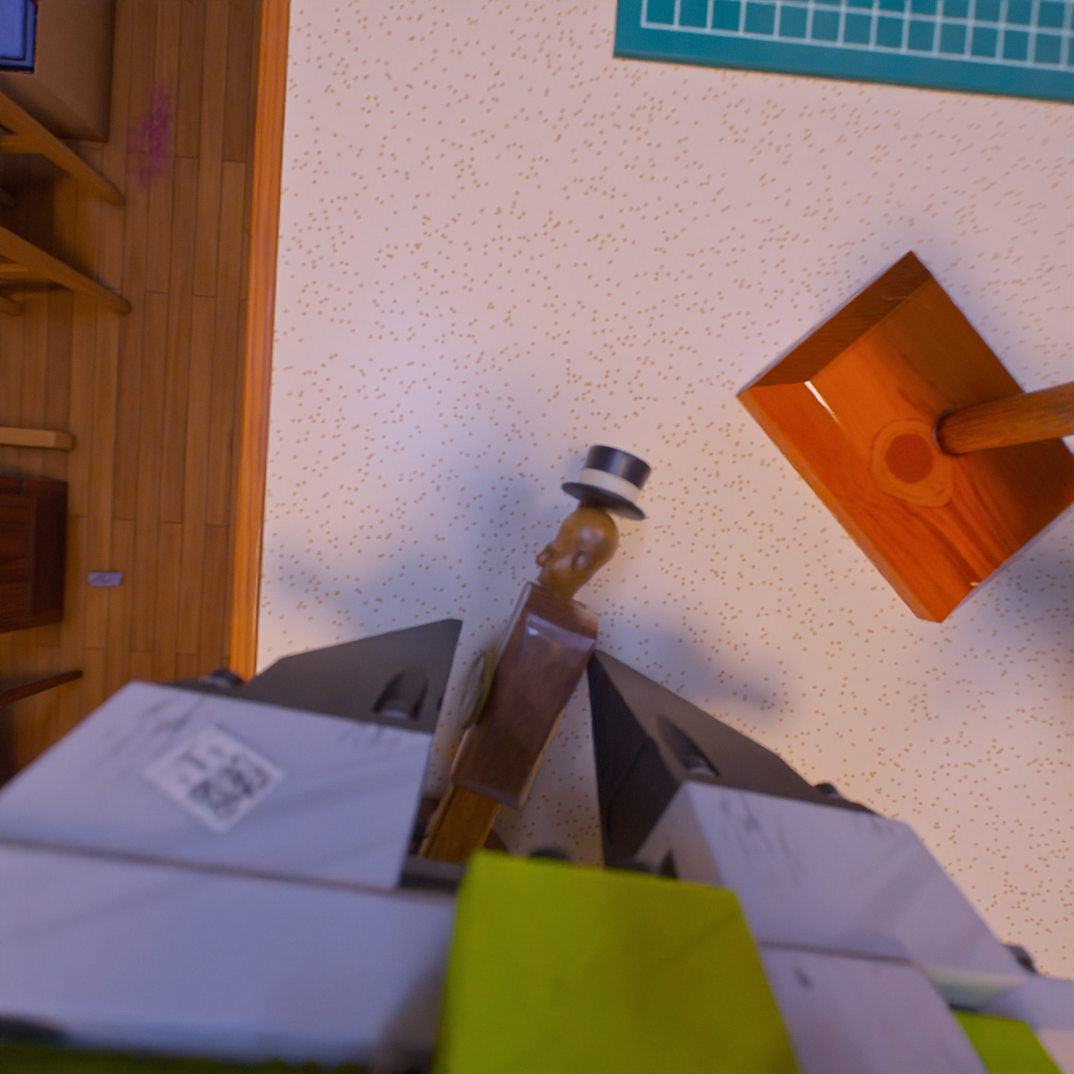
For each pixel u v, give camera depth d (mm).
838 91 164
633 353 165
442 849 123
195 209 1020
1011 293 168
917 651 172
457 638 111
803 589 170
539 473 165
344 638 166
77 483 1033
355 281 161
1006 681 173
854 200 165
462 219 162
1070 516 172
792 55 160
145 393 1031
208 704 58
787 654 170
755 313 166
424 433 164
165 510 1041
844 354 147
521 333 164
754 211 164
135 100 1009
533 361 164
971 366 148
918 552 154
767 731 171
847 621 171
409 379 163
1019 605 172
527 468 165
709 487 167
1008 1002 61
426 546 165
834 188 165
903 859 66
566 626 108
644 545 167
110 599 1044
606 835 90
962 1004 58
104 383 1027
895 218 166
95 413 1029
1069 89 163
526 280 163
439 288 162
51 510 999
